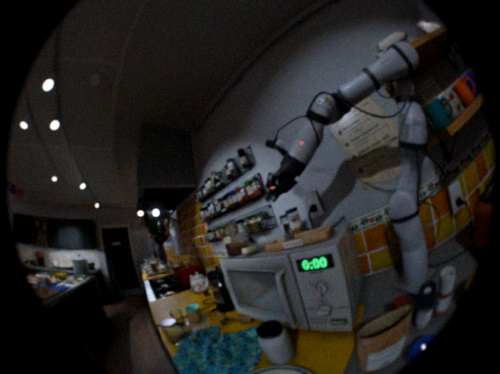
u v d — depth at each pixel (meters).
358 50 0.411
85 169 1.236
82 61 0.300
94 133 0.929
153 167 1.136
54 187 0.942
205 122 1.385
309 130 0.347
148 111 1.126
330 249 0.260
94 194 1.882
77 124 0.685
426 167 0.265
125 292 1.987
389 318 0.078
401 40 0.160
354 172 0.493
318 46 0.566
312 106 0.329
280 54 0.757
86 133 0.850
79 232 1.635
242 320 0.393
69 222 1.474
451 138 0.151
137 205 1.325
